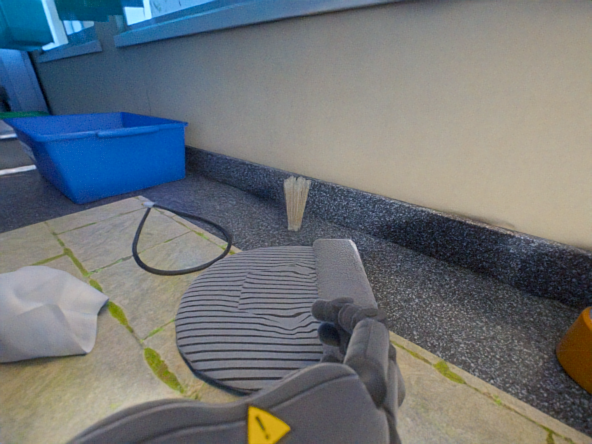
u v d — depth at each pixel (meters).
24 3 0.938
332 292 0.265
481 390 0.209
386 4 0.323
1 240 0.387
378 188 0.418
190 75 0.611
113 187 0.547
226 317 0.241
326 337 0.175
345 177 0.449
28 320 0.195
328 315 0.164
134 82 0.789
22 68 1.389
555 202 0.290
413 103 0.344
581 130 0.257
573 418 0.193
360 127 0.401
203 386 0.207
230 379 0.196
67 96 1.253
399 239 0.406
